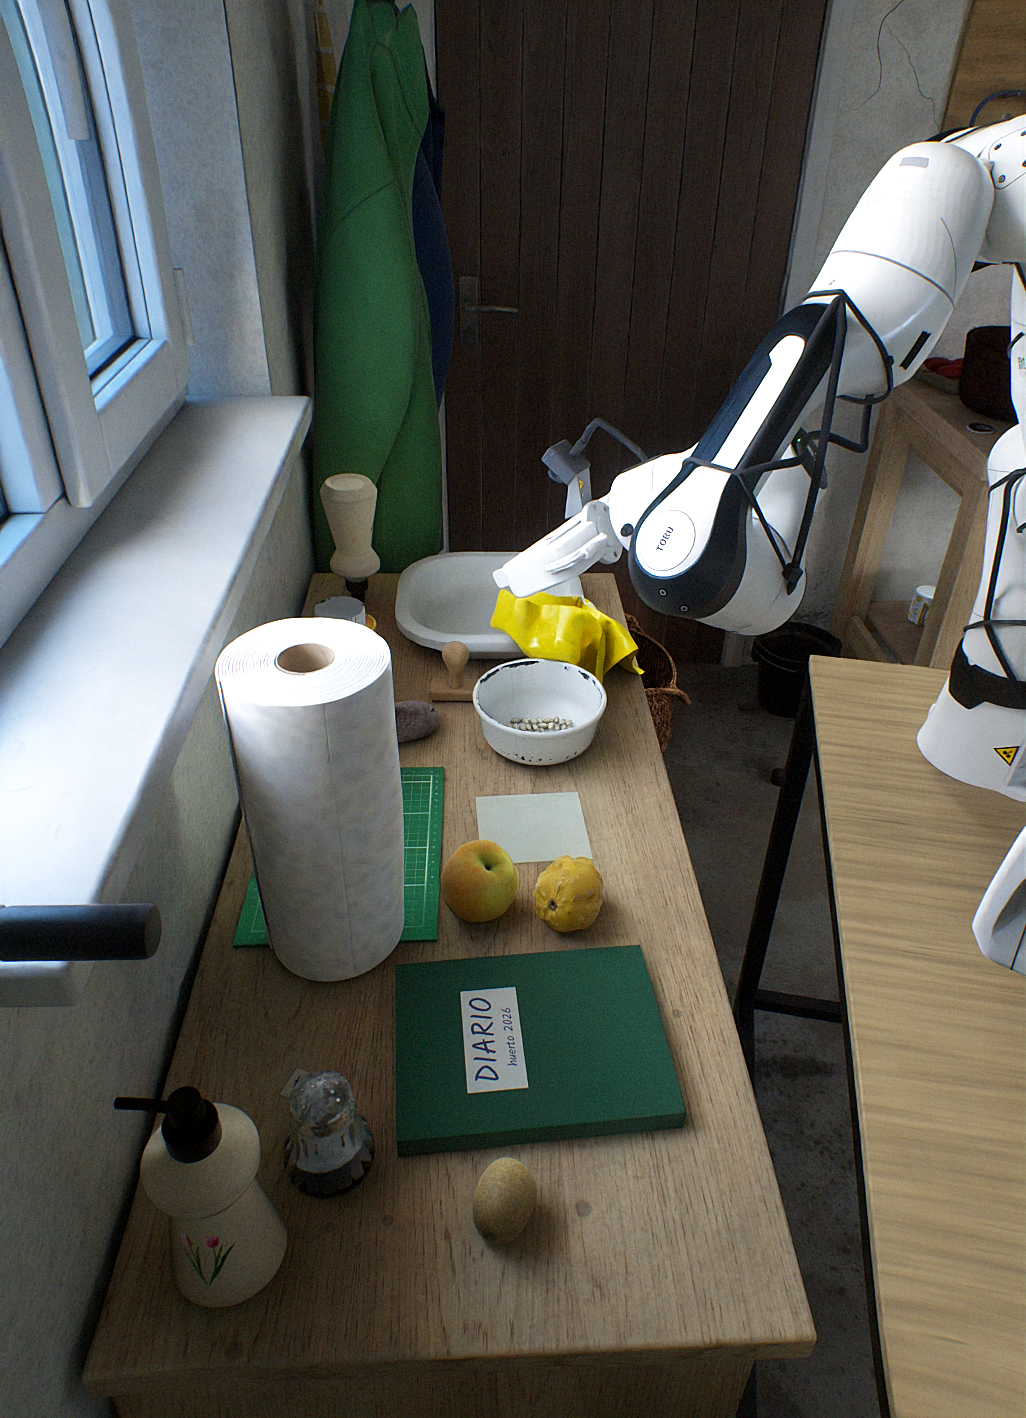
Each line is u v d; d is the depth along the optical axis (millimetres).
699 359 2404
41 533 776
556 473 919
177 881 807
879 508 2533
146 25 991
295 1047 763
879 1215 718
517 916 878
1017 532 1016
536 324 2337
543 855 942
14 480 768
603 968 809
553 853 945
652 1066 734
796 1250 1513
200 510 919
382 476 1397
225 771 962
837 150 2151
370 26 1128
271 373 1205
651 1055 742
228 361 1186
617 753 1080
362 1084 738
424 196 1527
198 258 1119
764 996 1751
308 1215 656
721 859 2227
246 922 862
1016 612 1036
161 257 1012
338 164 1201
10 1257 512
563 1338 596
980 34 2028
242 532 883
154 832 752
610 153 2139
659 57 2039
